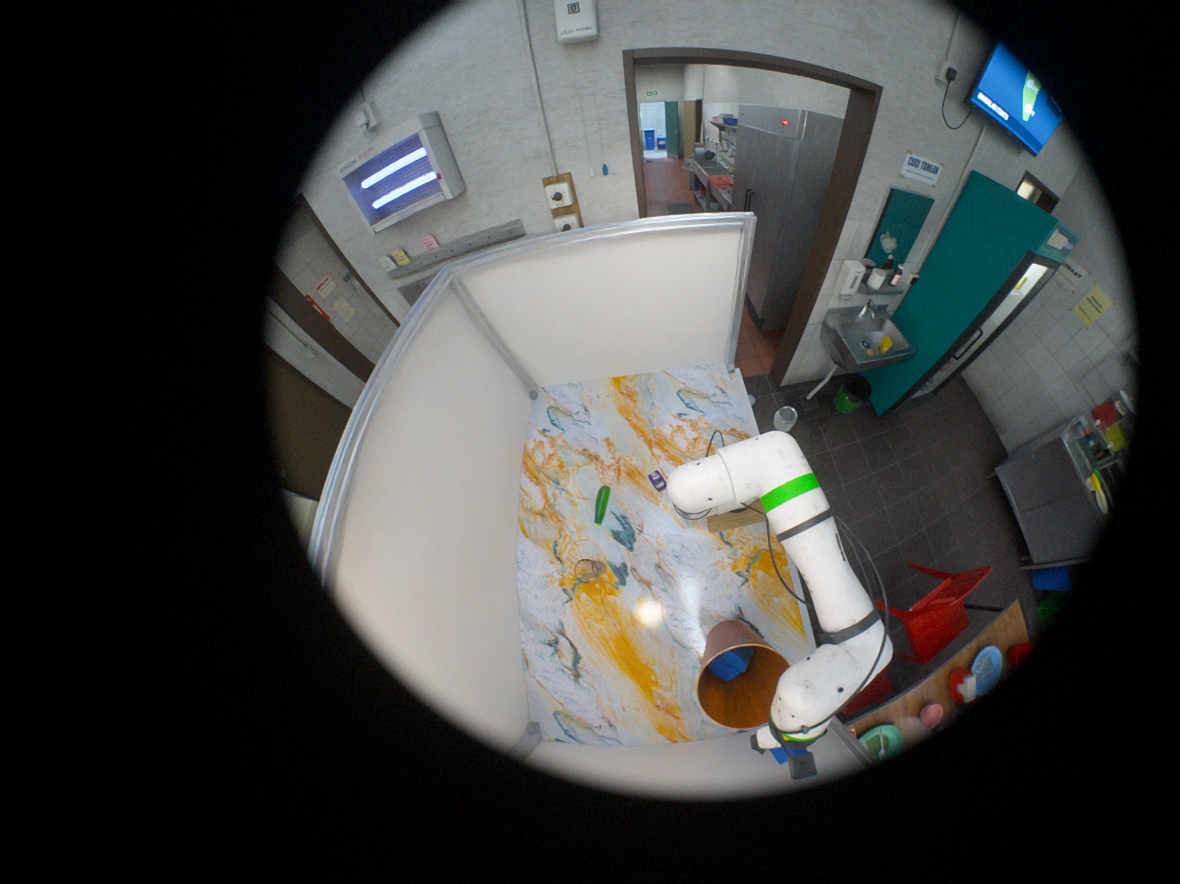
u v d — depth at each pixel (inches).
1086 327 35.80
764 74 83.77
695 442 46.97
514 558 31.52
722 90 136.10
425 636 11.37
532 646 23.60
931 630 29.54
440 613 14.60
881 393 77.90
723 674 19.44
